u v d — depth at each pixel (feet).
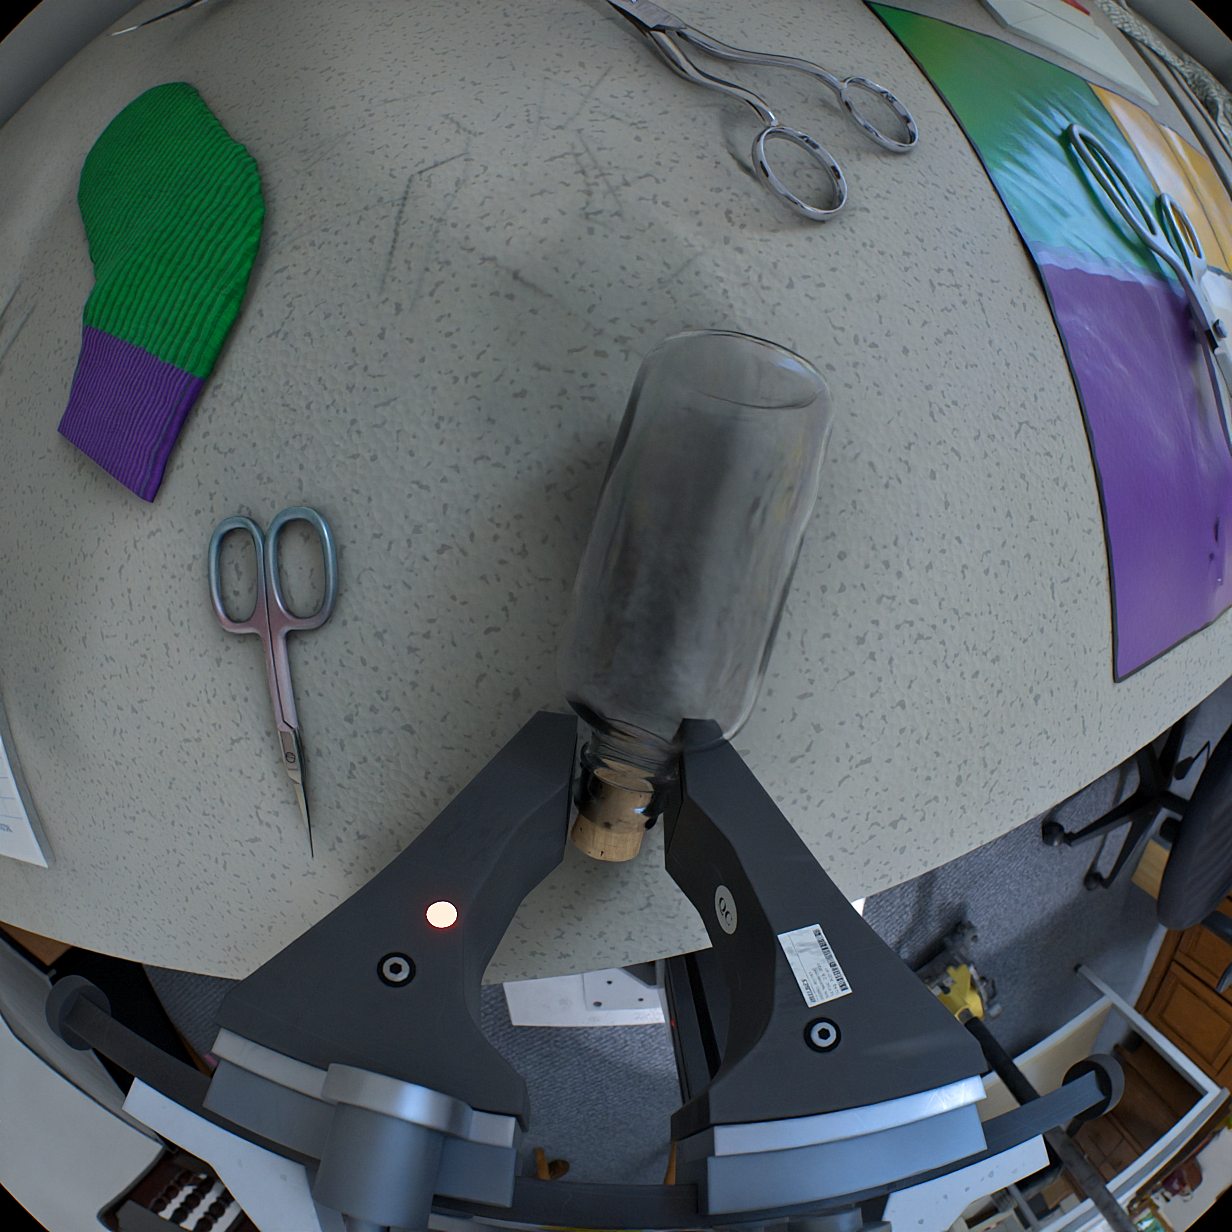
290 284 0.351
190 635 0.381
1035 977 3.369
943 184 0.354
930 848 0.425
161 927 0.416
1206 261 0.350
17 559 0.360
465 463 0.376
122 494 0.363
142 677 0.383
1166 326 0.362
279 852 0.406
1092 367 0.375
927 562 0.395
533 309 0.364
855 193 0.356
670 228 0.359
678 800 0.322
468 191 0.348
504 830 0.261
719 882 0.281
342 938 0.185
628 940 0.423
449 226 0.352
